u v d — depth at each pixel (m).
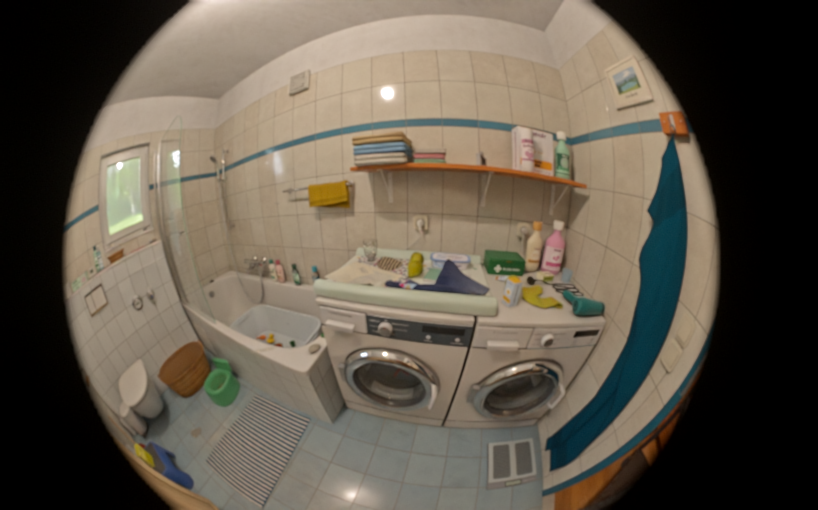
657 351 0.156
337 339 0.826
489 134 0.877
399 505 0.482
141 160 0.581
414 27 0.676
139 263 0.680
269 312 1.564
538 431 0.733
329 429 0.923
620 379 0.276
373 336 0.762
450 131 0.929
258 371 0.959
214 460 0.453
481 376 0.710
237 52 0.604
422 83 0.850
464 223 1.097
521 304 0.681
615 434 0.186
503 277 0.868
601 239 0.591
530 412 0.676
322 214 1.305
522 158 0.726
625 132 0.277
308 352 0.874
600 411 0.330
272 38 0.629
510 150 0.876
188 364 1.033
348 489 0.564
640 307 0.268
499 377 0.648
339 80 0.932
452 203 1.075
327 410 0.914
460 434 0.870
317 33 0.734
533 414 0.741
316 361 0.839
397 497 0.531
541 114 0.728
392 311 0.698
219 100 1.143
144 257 0.729
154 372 0.663
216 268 1.658
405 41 0.743
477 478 0.574
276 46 0.744
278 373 0.861
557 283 0.795
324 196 1.156
